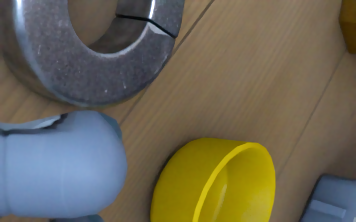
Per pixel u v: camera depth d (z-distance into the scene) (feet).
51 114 0.488
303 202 0.933
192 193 0.545
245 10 0.697
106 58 0.460
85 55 0.442
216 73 0.669
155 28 0.500
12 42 0.403
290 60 0.809
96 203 0.216
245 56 0.713
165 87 0.601
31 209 0.214
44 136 0.214
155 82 0.587
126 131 0.565
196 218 0.534
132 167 0.580
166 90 0.603
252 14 0.711
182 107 0.629
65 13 0.420
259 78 0.748
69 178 0.209
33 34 0.400
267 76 0.764
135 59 0.486
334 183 0.929
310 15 0.839
